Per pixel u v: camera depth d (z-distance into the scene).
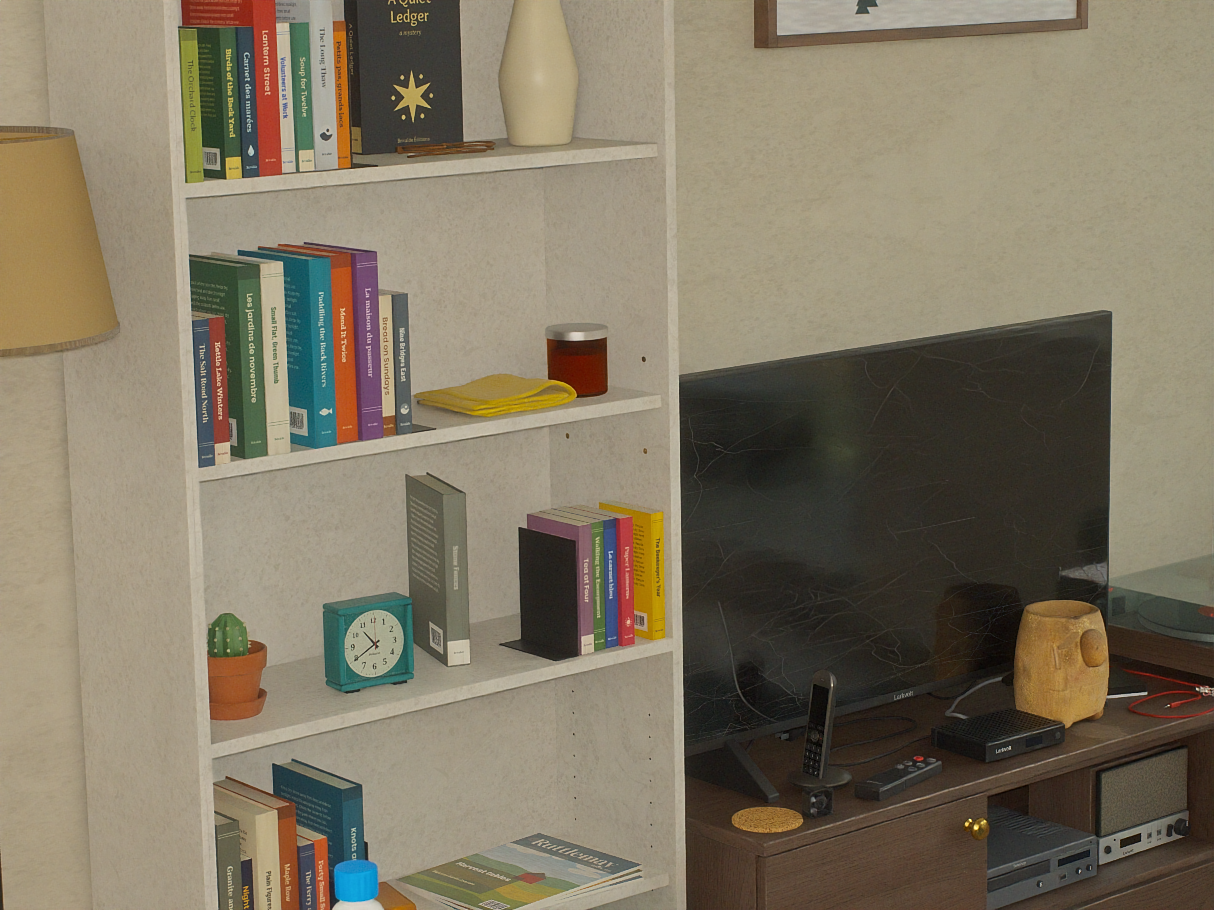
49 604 3.634
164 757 3.514
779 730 4.221
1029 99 4.689
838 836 4.016
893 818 4.084
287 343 3.532
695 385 4.022
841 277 4.465
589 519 3.842
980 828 4.159
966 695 4.640
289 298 3.515
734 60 4.262
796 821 3.998
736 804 4.099
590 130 3.916
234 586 3.766
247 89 3.380
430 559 3.820
